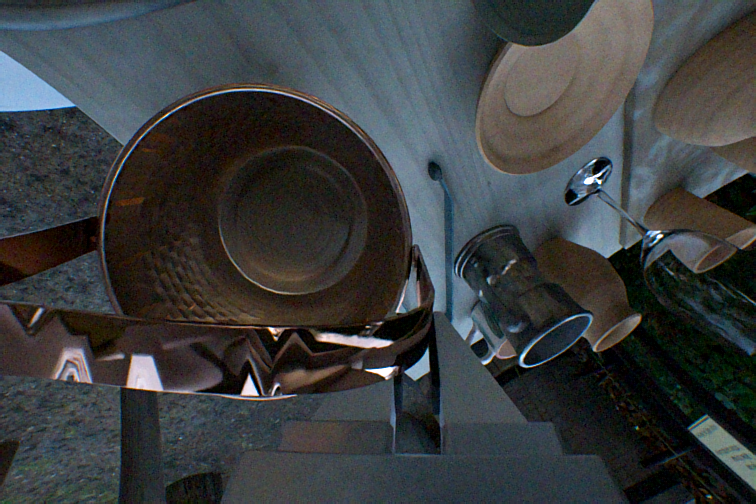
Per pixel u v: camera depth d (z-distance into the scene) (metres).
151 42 0.233
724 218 0.529
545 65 0.348
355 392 0.102
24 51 0.217
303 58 0.275
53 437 1.667
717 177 0.612
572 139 0.394
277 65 0.271
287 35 0.261
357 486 0.064
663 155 0.508
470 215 0.462
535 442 0.081
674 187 0.580
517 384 1.412
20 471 1.728
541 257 0.554
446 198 0.418
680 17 0.361
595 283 0.497
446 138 0.371
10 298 1.173
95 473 1.975
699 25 0.377
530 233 0.538
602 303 0.491
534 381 1.405
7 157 0.934
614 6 0.313
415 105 0.335
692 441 1.346
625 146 0.483
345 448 0.084
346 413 0.096
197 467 2.365
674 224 0.559
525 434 0.083
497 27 0.252
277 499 0.063
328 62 0.283
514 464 0.065
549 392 1.375
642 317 2.109
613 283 0.498
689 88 0.400
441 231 0.461
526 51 0.331
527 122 0.380
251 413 2.172
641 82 0.399
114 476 2.067
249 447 2.444
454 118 0.359
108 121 0.252
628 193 0.544
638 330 1.571
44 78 0.226
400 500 0.062
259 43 0.257
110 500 2.212
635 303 2.075
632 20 0.323
